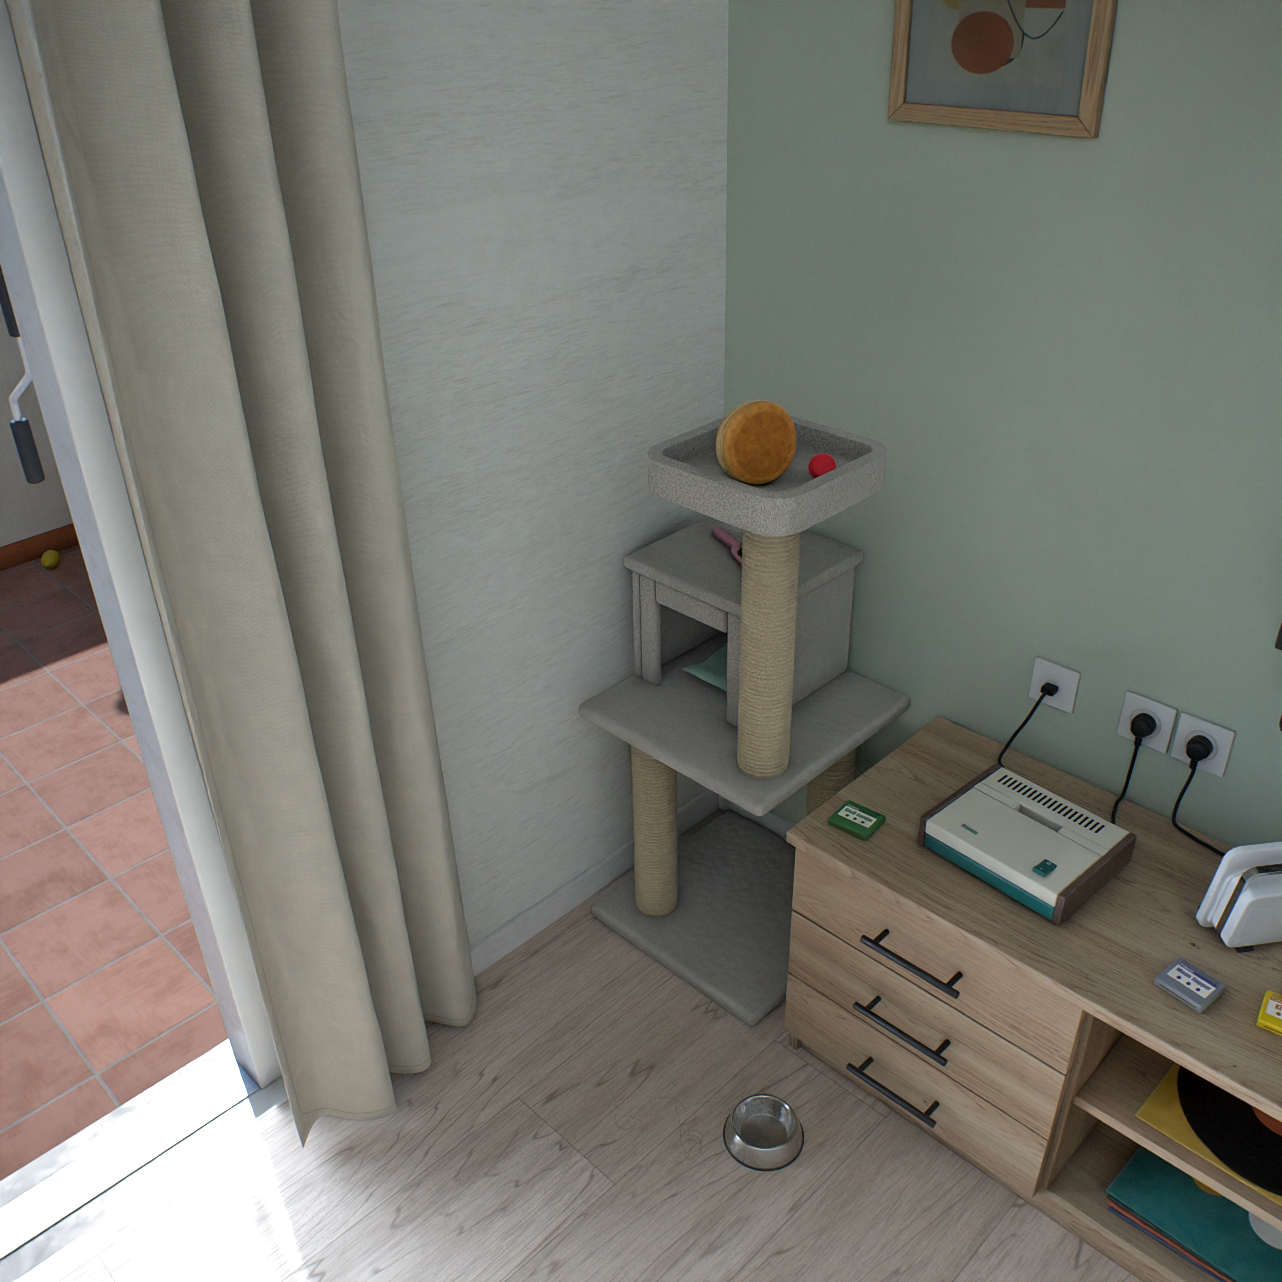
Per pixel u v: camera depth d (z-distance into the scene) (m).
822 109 1.830
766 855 2.510
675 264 2.002
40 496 3.905
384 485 1.566
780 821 2.565
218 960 1.909
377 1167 1.915
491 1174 1.900
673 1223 1.817
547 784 2.247
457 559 1.883
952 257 1.769
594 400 1.978
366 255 1.412
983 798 1.802
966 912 1.668
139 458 1.364
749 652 1.821
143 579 1.560
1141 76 1.477
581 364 1.927
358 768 1.699
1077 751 1.950
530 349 1.838
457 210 1.651
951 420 1.882
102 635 3.487
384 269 1.601
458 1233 1.810
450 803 2.072
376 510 1.587
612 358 1.973
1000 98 1.610
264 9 1.288
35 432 3.820
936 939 1.700
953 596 2.014
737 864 2.488
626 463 2.090
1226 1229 1.674
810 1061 2.081
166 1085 2.065
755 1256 1.765
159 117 1.174
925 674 2.125
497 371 1.806
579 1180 1.887
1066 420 1.739
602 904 2.394
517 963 2.305
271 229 1.310
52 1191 1.877
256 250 1.325
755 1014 2.138
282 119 1.347
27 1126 1.992
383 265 1.597
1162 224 1.530
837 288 1.941
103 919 2.436
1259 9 1.352
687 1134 1.957
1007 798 1.800
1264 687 1.673
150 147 1.191
